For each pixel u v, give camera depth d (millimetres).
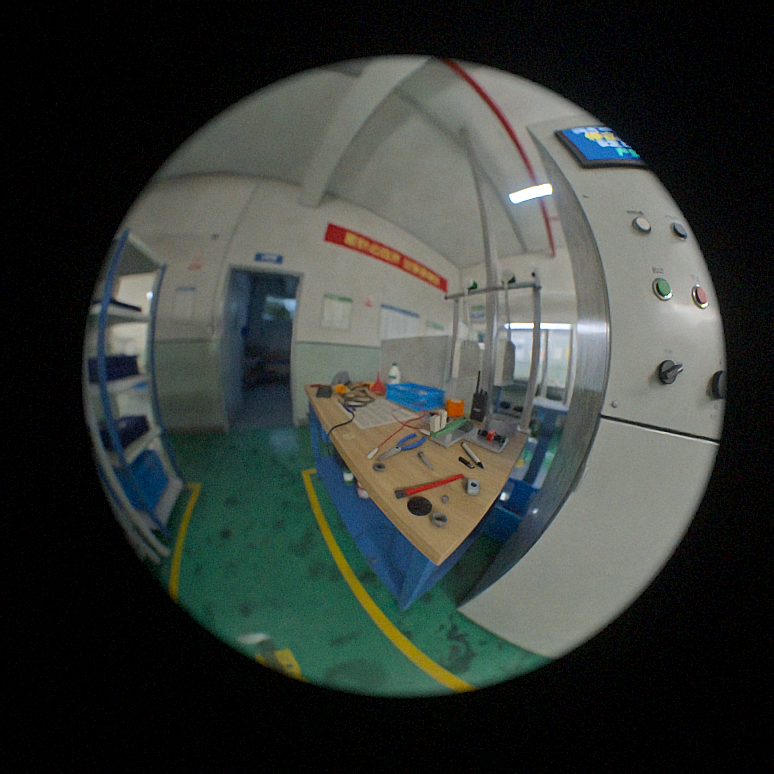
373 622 198
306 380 2000
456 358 595
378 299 2526
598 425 128
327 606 233
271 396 3058
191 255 638
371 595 334
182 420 874
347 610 237
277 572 309
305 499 866
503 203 1451
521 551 190
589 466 128
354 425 499
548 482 331
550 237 1575
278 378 5152
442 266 3437
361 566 486
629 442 84
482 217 696
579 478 134
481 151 712
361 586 374
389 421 560
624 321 93
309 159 802
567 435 308
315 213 1535
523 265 2624
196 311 909
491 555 522
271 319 4712
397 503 215
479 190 649
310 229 1581
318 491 976
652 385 63
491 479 267
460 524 172
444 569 388
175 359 792
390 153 919
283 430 1772
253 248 1188
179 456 592
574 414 288
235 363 1812
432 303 3366
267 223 1177
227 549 269
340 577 401
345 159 944
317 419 773
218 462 837
